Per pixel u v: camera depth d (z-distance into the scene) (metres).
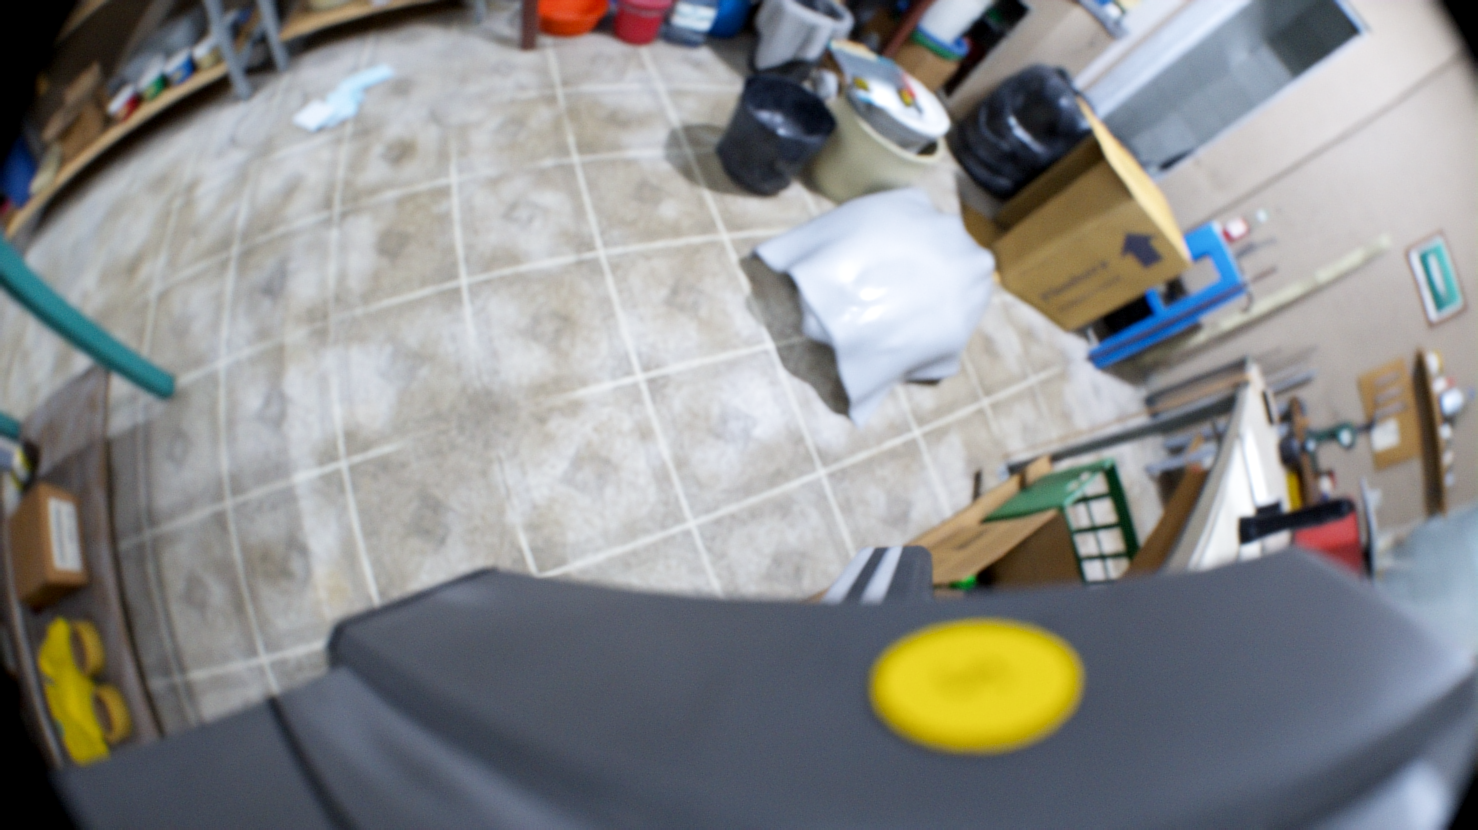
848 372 1.064
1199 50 1.415
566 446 0.870
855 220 1.096
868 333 1.030
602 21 1.267
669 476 0.933
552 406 0.881
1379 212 0.579
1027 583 0.830
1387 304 0.664
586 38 1.213
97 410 0.257
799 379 1.116
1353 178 0.648
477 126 0.975
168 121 0.481
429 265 0.846
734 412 1.028
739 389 1.048
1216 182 1.236
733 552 0.937
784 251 1.093
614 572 0.838
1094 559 1.002
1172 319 1.339
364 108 0.848
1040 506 0.847
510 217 0.950
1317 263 0.959
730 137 1.082
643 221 1.081
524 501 0.810
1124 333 1.571
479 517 0.768
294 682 0.509
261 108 0.690
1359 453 0.901
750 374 1.070
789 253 1.090
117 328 0.397
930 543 0.923
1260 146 0.974
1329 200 0.804
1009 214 1.655
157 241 0.487
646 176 1.124
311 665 0.539
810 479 1.051
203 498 0.503
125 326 0.416
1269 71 1.278
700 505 0.940
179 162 0.526
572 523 0.834
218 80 0.596
